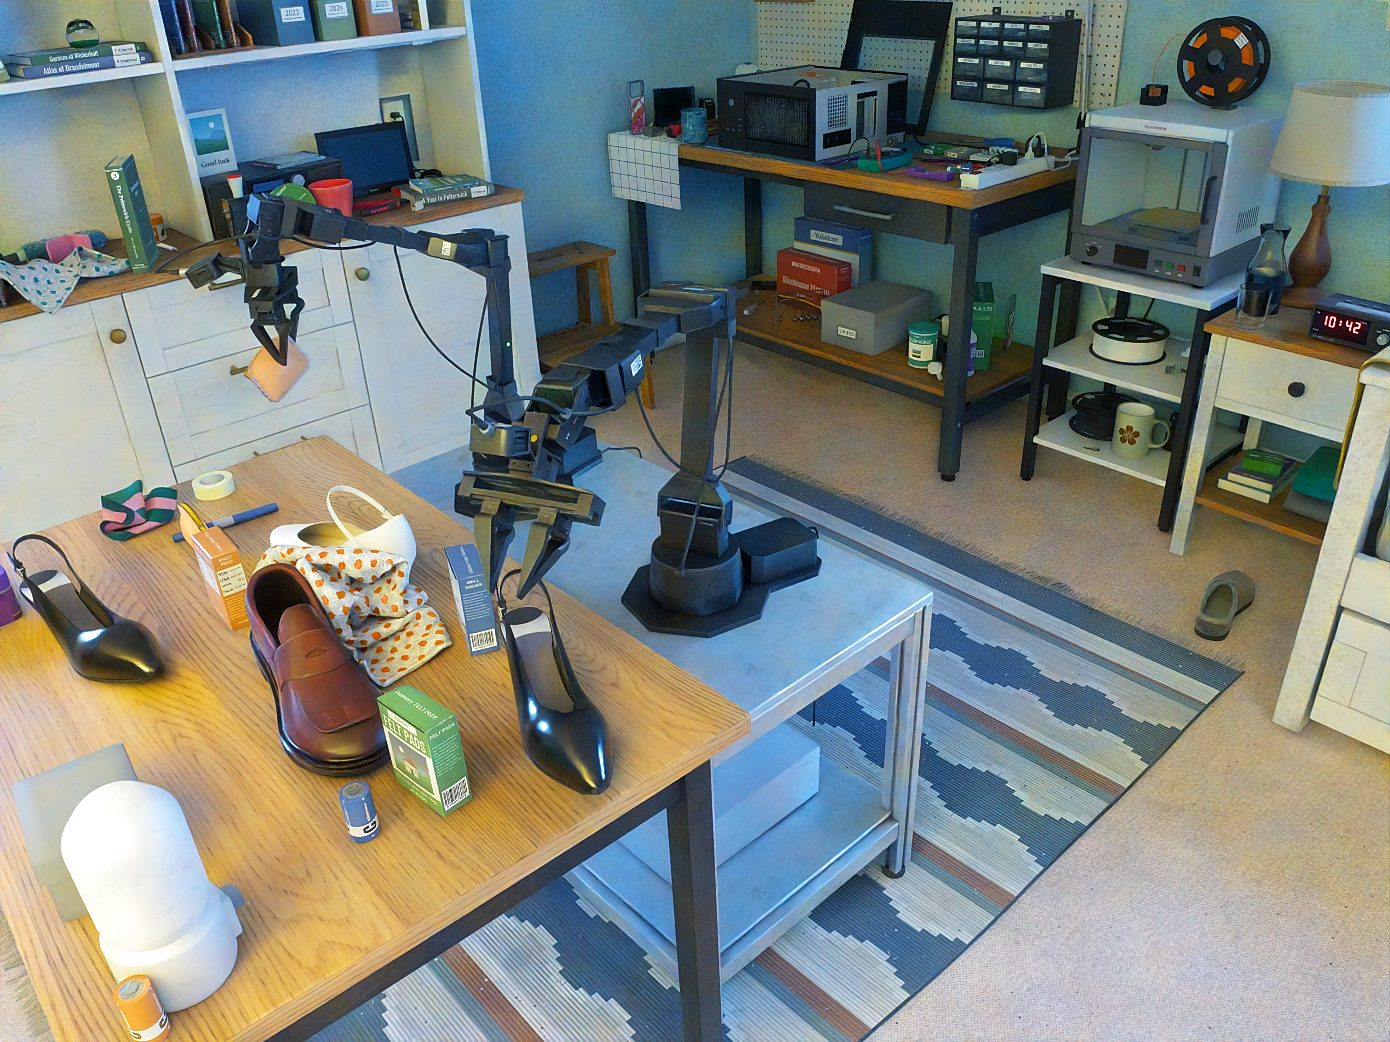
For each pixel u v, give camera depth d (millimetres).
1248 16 2618
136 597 1270
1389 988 1566
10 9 2361
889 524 2852
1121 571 2614
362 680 1030
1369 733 1968
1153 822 1891
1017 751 2064
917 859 1837
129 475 2511
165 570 1323
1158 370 2761
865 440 3322
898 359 3320
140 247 2355
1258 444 2771
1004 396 3108
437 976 1665
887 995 1605
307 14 2568
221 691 1103
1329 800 1913
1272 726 2097
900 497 2991
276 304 1435
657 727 1029
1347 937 1652
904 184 2750
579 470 1908
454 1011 1608
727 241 4150
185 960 750
